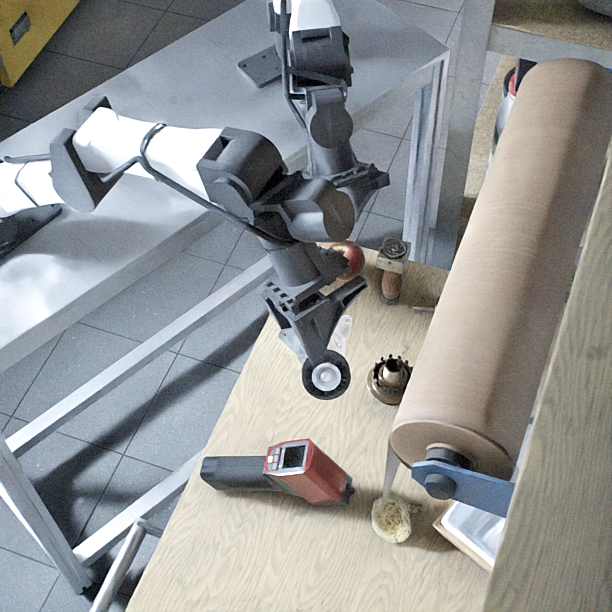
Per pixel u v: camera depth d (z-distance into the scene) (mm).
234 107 1685
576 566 533
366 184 1368
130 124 1148
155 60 1757
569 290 1673
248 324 2528
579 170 927
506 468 794
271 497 1311
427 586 1237
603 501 554
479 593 1231
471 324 825
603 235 662
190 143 1101
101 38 3173
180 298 2580
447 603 1225
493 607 521
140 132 1134
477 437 771
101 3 3273
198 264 2642
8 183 1336
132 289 2600
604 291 636
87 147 1154
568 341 615
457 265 892
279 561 1261
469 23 1186
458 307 845
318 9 1311
